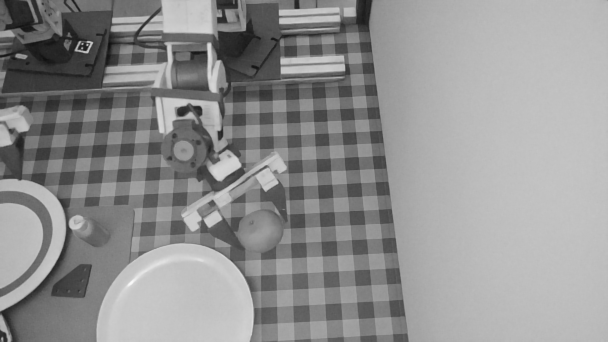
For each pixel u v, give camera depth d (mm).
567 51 291
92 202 937
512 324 392
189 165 598
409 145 744
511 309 393
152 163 970
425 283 685
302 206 931
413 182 729
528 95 344
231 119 1010
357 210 927
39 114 1018
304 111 1017
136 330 832
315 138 990
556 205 313
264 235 695
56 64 1002
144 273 871
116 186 950
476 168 457
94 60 1007
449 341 578
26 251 879
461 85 487
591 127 271
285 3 2112
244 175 687
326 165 966
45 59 1008
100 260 887
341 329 839
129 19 1068
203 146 592
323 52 1078
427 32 606
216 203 674
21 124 632
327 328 840
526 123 349
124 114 1017
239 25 957
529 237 354
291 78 1031
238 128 1001
